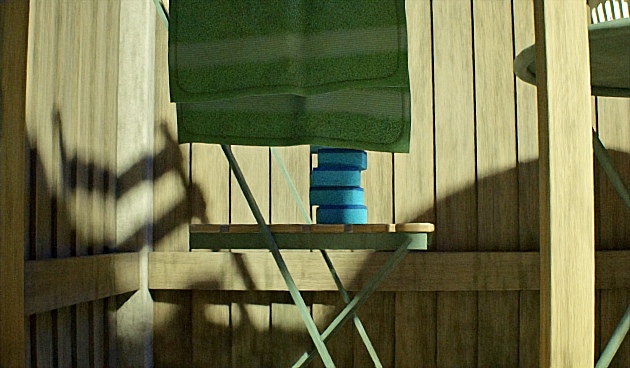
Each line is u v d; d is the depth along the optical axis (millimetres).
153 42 1697
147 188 1654
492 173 1627
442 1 1653
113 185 1614
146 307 1637
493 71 1638
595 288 1555
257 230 1092
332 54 937
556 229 788
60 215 1333
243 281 1626
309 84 948
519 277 1571
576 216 786
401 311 1630
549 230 791
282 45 936
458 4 1653
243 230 1095
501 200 1625
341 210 1157
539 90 836
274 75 936
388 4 936
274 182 1669
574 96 792
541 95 825
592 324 780
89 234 1479
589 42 1086
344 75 936
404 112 958
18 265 888
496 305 1614
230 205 1684
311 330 1043
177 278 1640
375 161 1654
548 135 794
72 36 1398
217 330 1671
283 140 973
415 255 1594
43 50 1262
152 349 1670
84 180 1455
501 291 1616
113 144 1613
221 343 1670
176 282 1640
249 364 1659
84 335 1440
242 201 1675
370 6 939
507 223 1623
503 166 1628
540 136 835
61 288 1232
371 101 959
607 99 1609
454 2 1654
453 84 1645
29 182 1229
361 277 1603
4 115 857
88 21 1471
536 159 1620
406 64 929
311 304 1658
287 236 1087
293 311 1656
